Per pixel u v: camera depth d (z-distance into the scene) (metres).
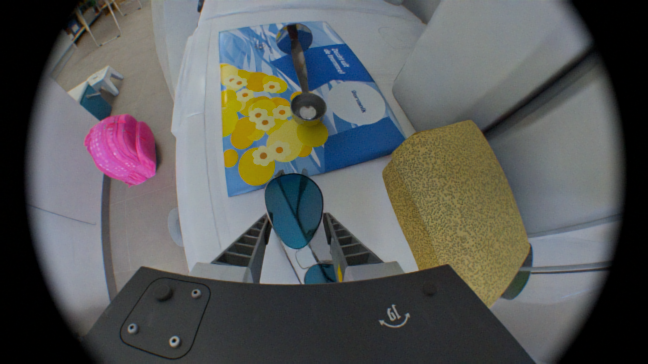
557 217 0.083
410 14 0.409
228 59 0.206
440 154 0.108
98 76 0.830
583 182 0.061
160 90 1.119
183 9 0.513
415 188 0.124
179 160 0.166
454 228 0.097
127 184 0.831
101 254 0.583
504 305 0.395
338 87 0.215
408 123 0.218
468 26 0.100
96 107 0.784
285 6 0.301
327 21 0.290
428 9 0.436
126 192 0.813
